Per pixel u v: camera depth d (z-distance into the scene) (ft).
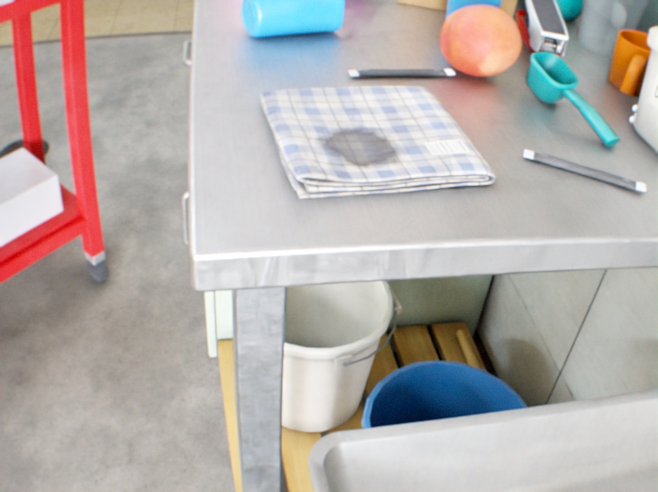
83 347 4.685
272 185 1.597
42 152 4.882
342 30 2.404
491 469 1.821
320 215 1.549
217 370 4.849
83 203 4.617
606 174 1.934
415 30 2.538
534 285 4.345
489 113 2.109
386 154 1.751
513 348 4.693
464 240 1.596
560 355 4.097
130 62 8.096
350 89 1.963
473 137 1.969
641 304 3.309
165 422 4.416
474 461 1.781
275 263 1.454
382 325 3.703
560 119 2.192
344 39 2.341
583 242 1.715
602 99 2.407
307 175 1.557
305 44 2.249
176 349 4.896
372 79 2.128
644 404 1.914
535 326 4.372
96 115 7.008
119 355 4.721
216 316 4.297
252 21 2.157
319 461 1.541
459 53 2.163
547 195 1.817
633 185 1.933
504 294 4.767
